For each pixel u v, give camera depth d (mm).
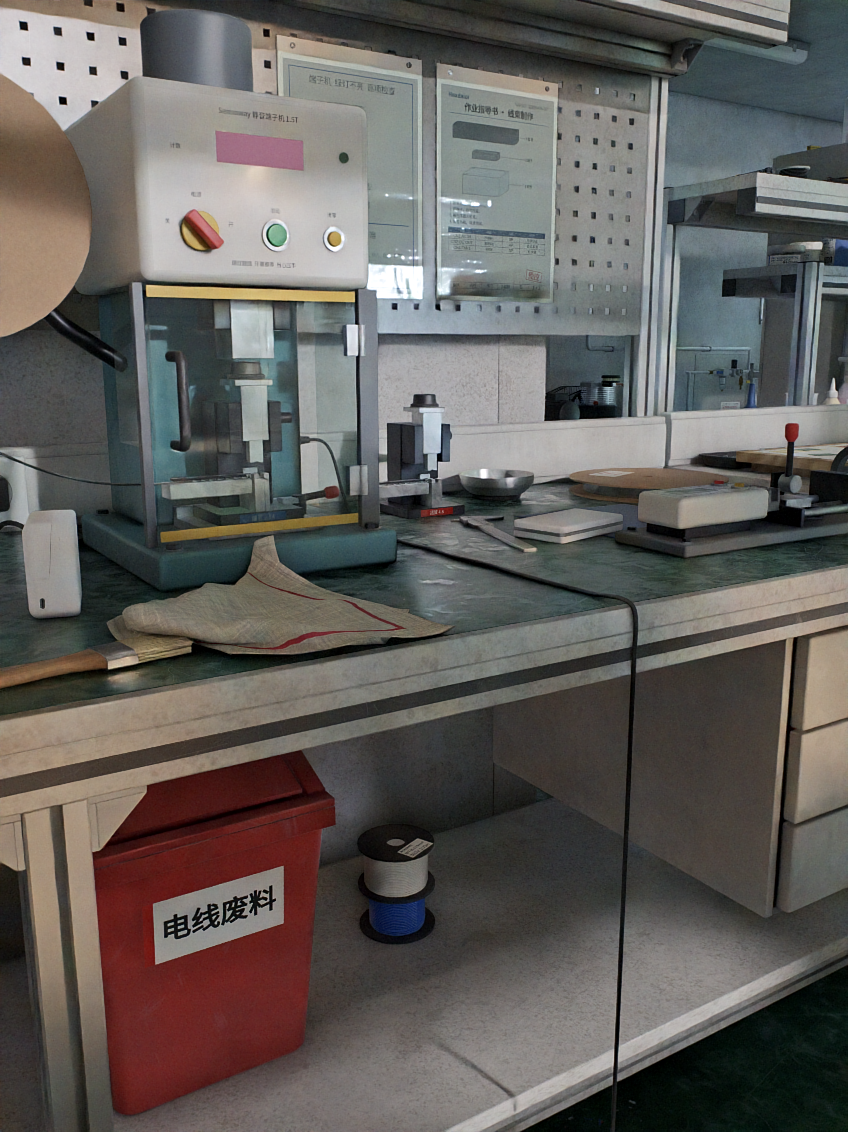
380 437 1479
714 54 5683
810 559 1059
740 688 1095
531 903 1446
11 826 618
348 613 823
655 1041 1182
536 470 1641
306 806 1057
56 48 1190
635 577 977
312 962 1308
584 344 6492
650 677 1212
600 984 1261
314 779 1099
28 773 614
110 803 649
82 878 645
